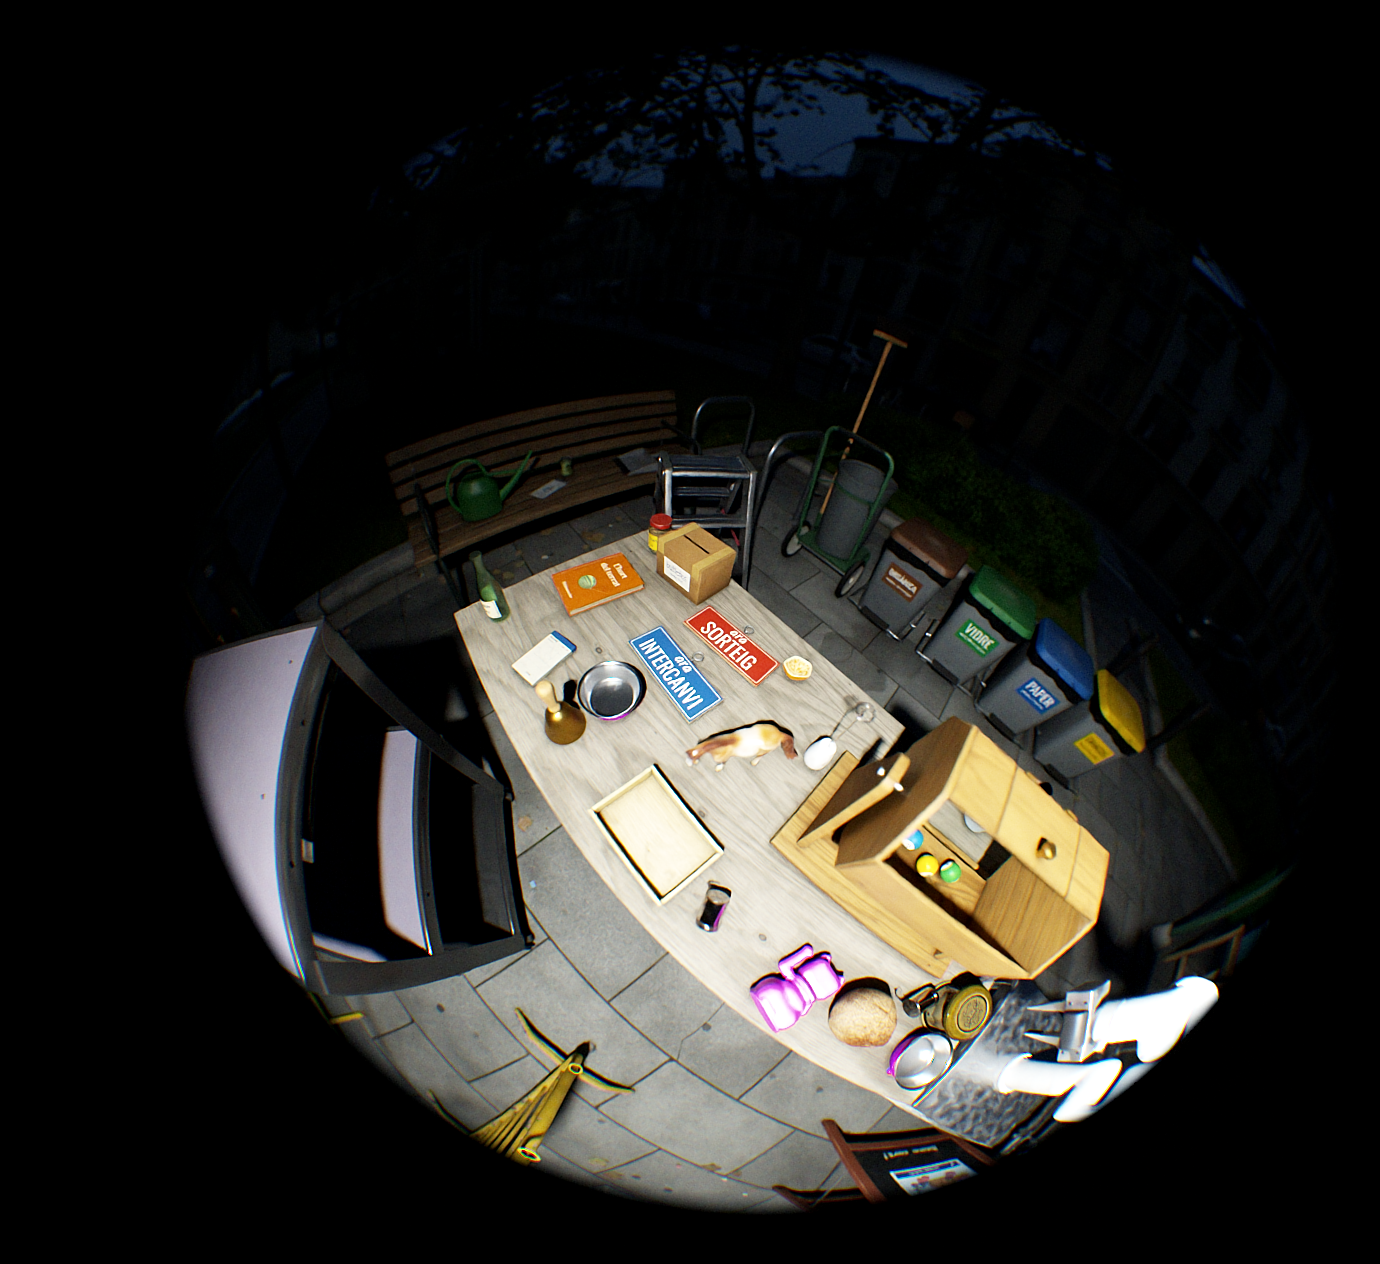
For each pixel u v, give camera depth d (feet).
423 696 3.817
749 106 3.750
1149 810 5.351
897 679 6.310
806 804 2.017
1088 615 10.289
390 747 1.689
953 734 1.407
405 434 7.646
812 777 2.210
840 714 2.591
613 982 2.468
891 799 1.465
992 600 5.130
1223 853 3.918
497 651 2.194
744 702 2.469
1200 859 4.220
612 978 2.497
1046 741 5.482
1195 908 3.037
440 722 3.698
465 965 1.197
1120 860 4.352
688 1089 1.695
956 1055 1.086
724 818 1.911
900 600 6.334
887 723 2.633
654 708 2.267
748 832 1.887
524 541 6.318
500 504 4.566
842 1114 1.530
